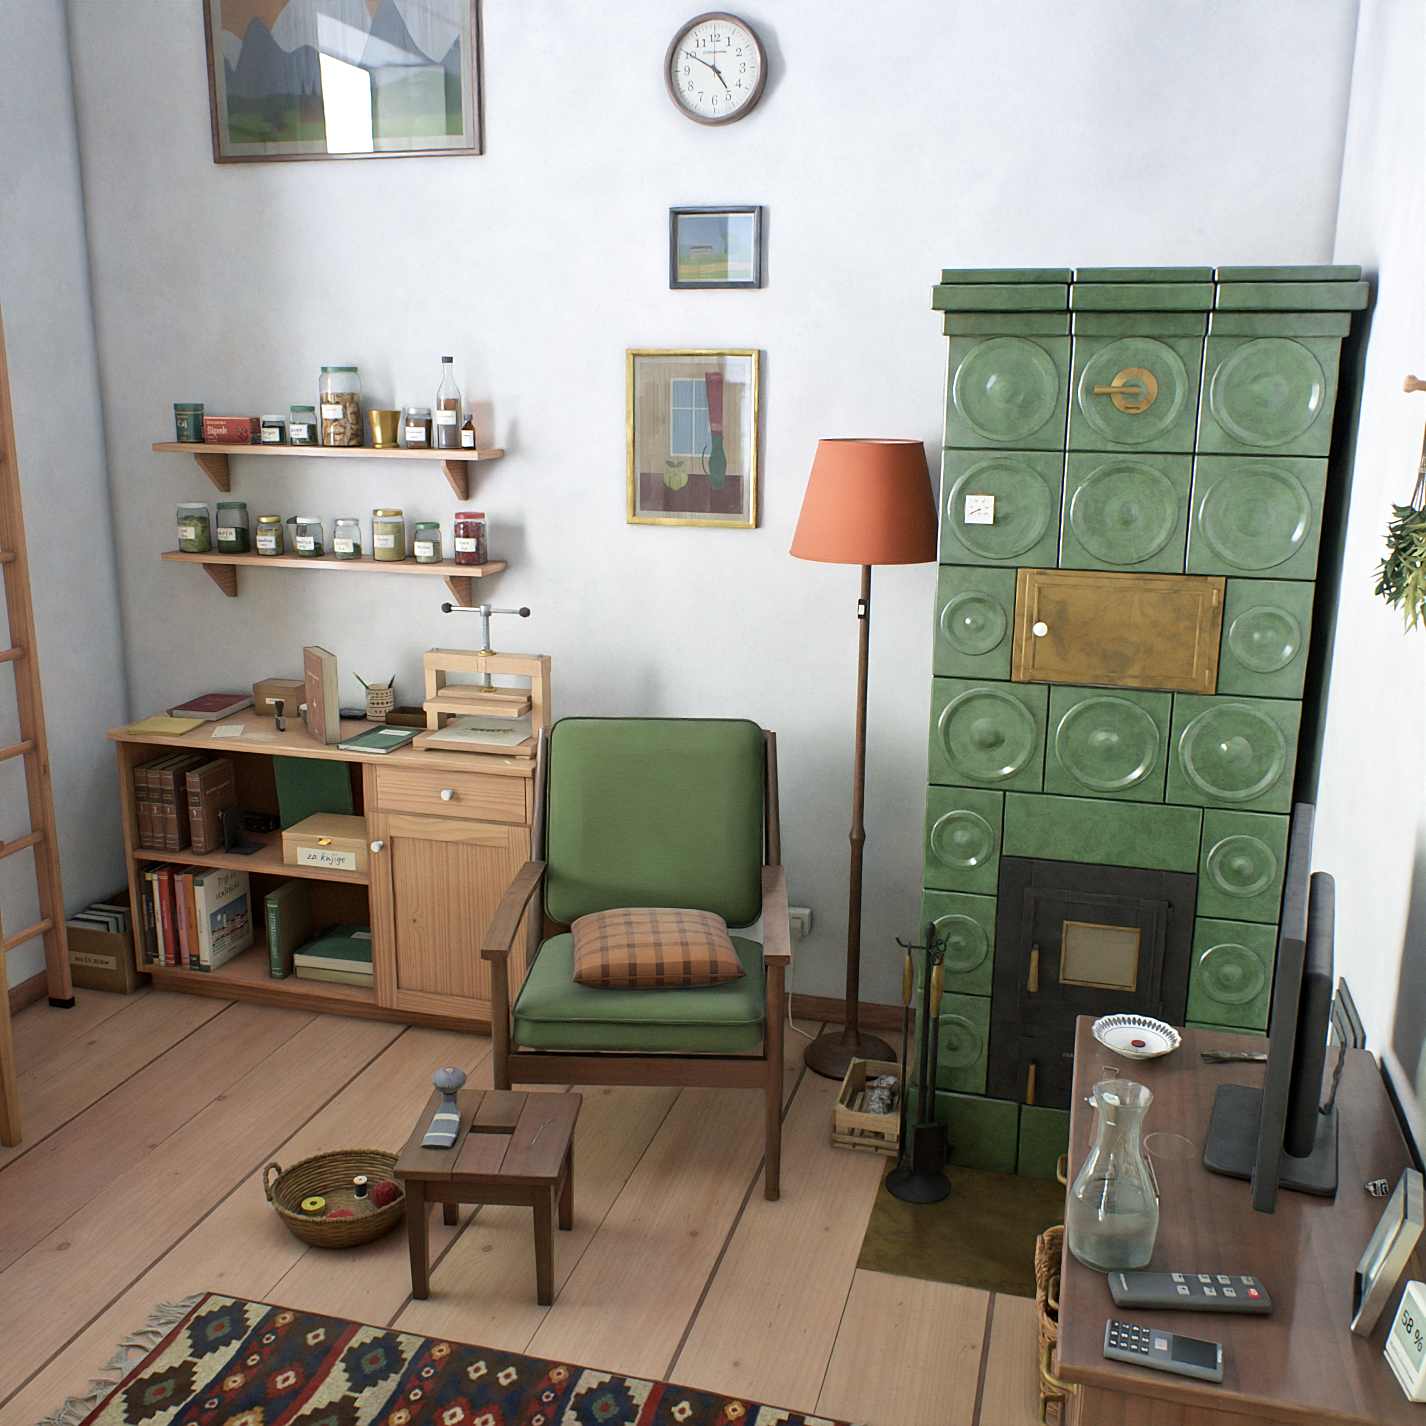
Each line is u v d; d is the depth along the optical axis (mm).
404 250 3839
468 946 3800
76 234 4050
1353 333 2883
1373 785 2353
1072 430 2863
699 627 3855
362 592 4106
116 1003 4084
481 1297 2811
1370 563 2521
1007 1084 3212
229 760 4100
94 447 4183
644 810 3549
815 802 3878
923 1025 3108
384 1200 3060
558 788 3570
